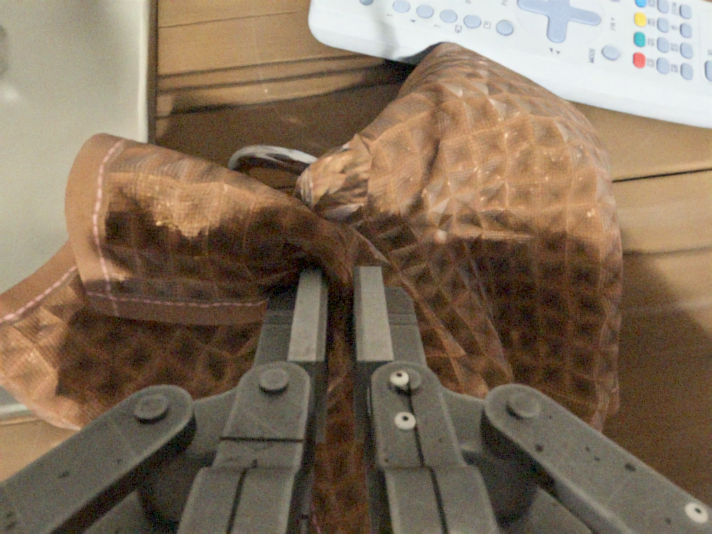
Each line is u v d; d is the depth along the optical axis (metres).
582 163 0.132
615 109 0.195
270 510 0.055
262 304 0.124
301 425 0.072
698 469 0.152
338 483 0.128
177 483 0.073
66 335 0.119
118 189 0.105
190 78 0.199
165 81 0.198
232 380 0.127
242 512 0.054
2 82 0.182
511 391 0.079
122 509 0.079
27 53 0.187
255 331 0.130
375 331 0.094
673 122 0.199
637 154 0.193
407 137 0.116
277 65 0.203
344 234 0.112
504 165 0.130
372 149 0.114
